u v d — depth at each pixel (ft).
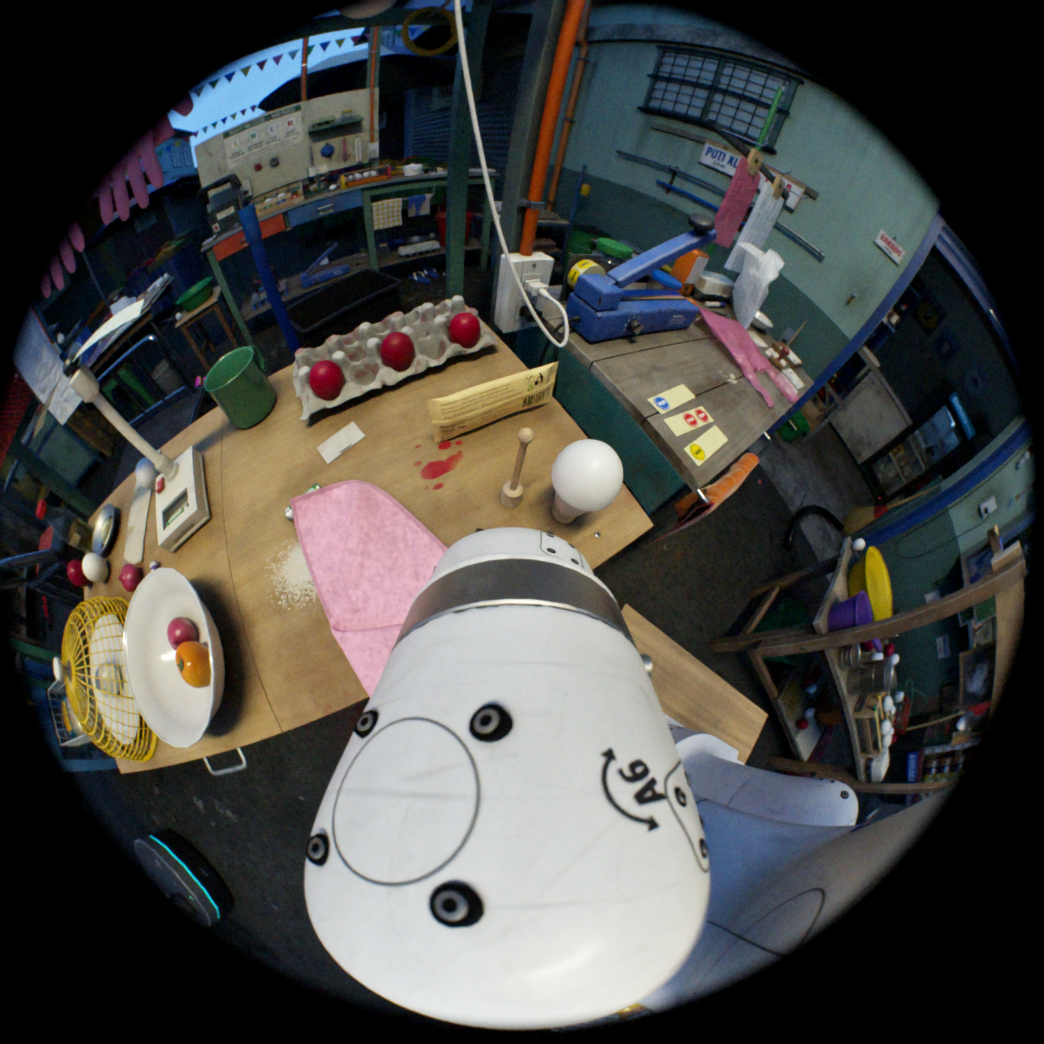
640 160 3.671
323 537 0.883
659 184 3.854
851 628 1.288
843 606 1.496
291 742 2.153
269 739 2.091
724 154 2.201
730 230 1.432
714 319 1.768
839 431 6.128
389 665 0.201
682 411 1.368
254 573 0.796
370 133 2.644
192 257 4.940
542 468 1.104
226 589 0.748
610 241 1.456
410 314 1.338
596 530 1.025
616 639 0.206
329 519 0.911
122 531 0.685
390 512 0.949
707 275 2.076
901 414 3.731
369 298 3.815
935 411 2.438
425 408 1.160
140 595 0.490
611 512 1.063
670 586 3.517
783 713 2.285
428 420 1.136
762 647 2.213
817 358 3.421
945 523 1.568
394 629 0.755
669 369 1.518
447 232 1.113
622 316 1.381
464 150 0.714
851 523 4.339
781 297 3.447
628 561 3.597
